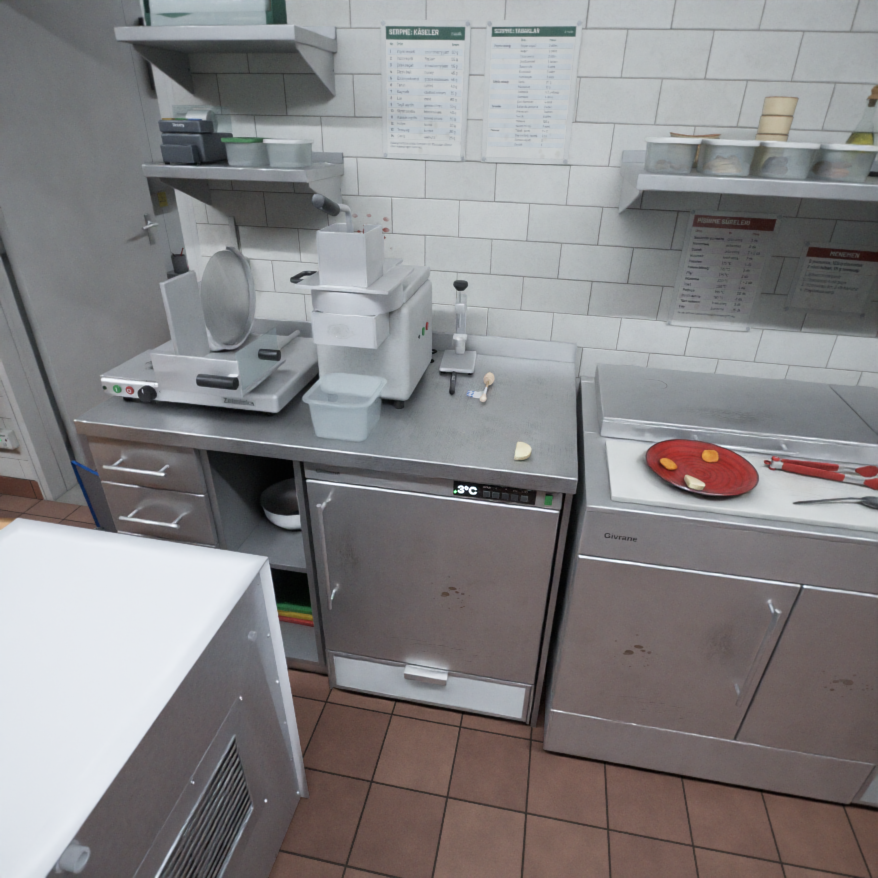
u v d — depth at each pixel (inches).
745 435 53.05
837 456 52.34
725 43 53.94
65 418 102.88
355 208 67.66
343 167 65.55
